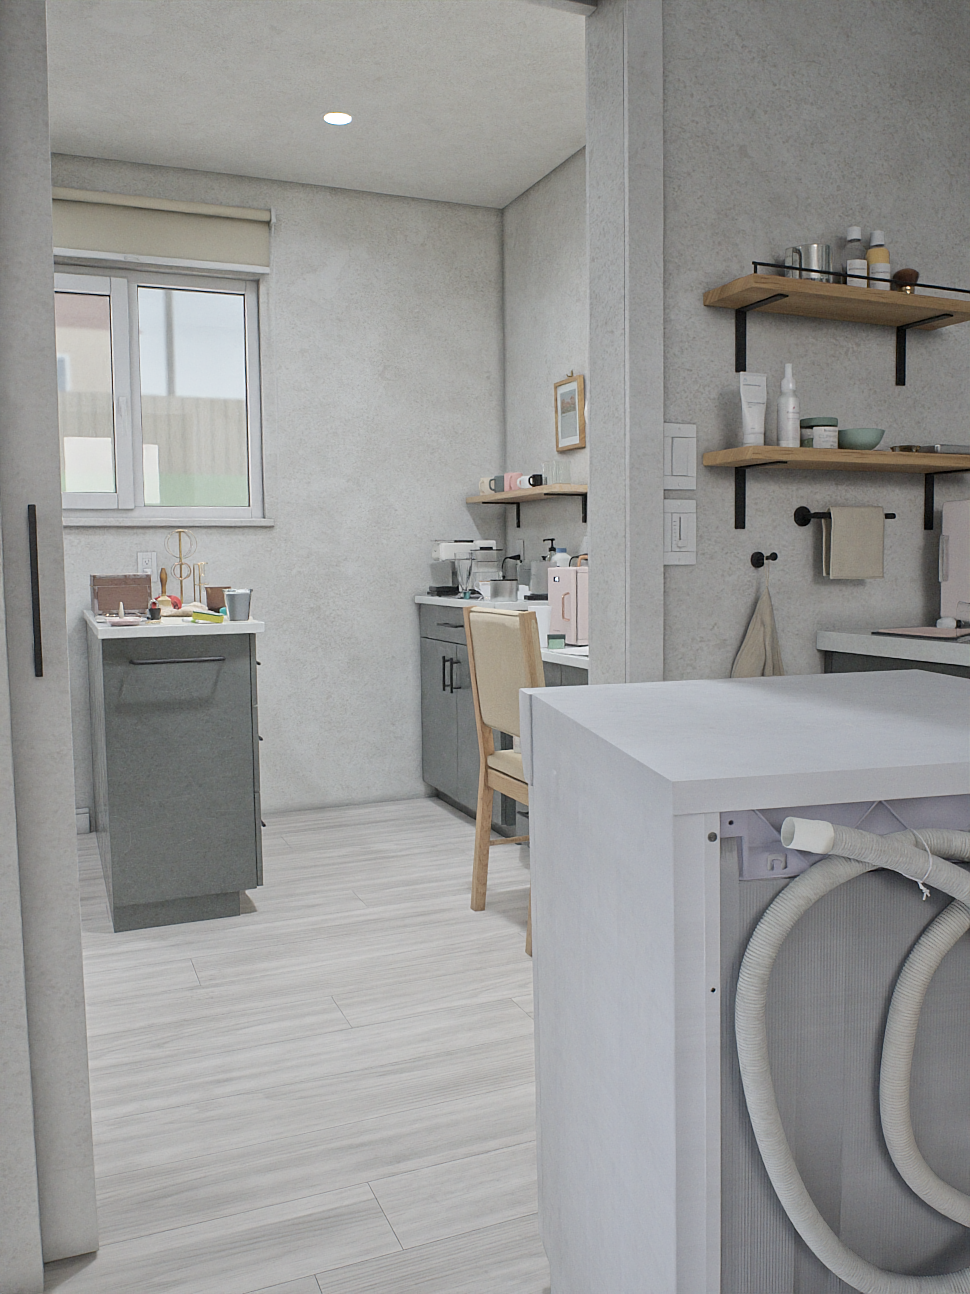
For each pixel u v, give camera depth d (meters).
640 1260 0.985
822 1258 0.876
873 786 0.873
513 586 3.755
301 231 4.213
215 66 3.184
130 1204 1.688
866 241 1.947
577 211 3.922
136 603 3.538
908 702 1.228
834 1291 0.912
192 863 3.012
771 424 1.889
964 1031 0.910
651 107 1.732
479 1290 1.481
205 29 2.956
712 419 1.838
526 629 2.673
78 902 1.512
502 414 4.616
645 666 1.802
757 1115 0.854
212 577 4.171
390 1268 1.530
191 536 4.127
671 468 1.805
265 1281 1.503
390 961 2.725
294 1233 1.613
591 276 1.852
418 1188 1.730
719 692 1.362
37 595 1.429
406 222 4.383
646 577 1.790
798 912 0.847
